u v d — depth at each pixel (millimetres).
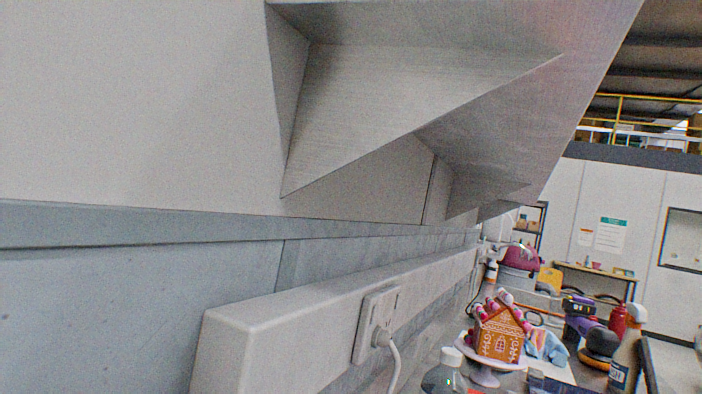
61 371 186
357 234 487
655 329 6382
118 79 189
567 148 7085
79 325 190
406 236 712
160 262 227
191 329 260
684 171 6399
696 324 6184
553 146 525
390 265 628
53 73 164
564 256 6971
